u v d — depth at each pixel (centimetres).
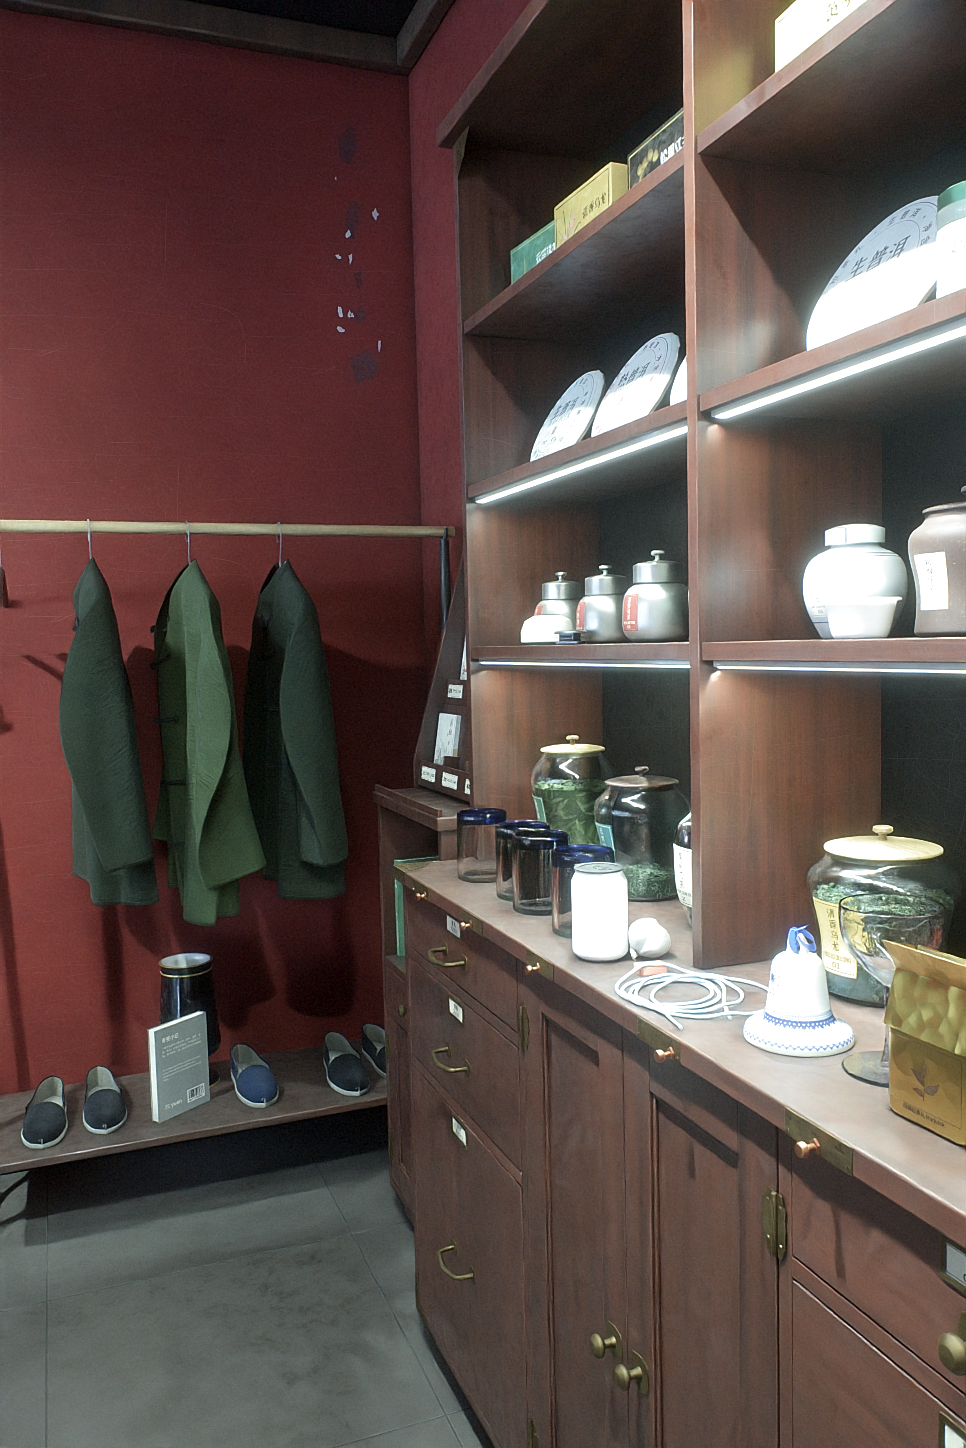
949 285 92.9
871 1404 82.9
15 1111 248.3
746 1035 103.2
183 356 267.7
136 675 268.5
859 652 98.9
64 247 256.6
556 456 154.6
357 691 288.7
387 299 284.9
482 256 185.6
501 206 186.3
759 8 120.2
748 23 119.8
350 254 280.7
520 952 139.1
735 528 123.3
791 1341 92.1
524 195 187.6
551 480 169.0
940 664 91.0
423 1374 188.5
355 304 282.0
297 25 268.0
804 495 126.4
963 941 122.1
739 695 124.9
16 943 262.6
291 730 222.8
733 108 112.1
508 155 186.1
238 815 223.6
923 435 123.7
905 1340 79.1
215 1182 258.4
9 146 251.1
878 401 117.5
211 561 273.2
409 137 284.3
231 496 273.9
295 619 228.2
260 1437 174.4
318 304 278.6
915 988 85.0
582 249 146.4
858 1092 91.0
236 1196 251.5
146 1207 247.5
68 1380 189.2
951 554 98.0
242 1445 172.7
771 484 124.7
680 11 146.4
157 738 271.2
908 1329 78.7
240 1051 270.7
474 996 159.2
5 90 250.1
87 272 258.7
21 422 255.7
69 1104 251.4
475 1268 165.1
